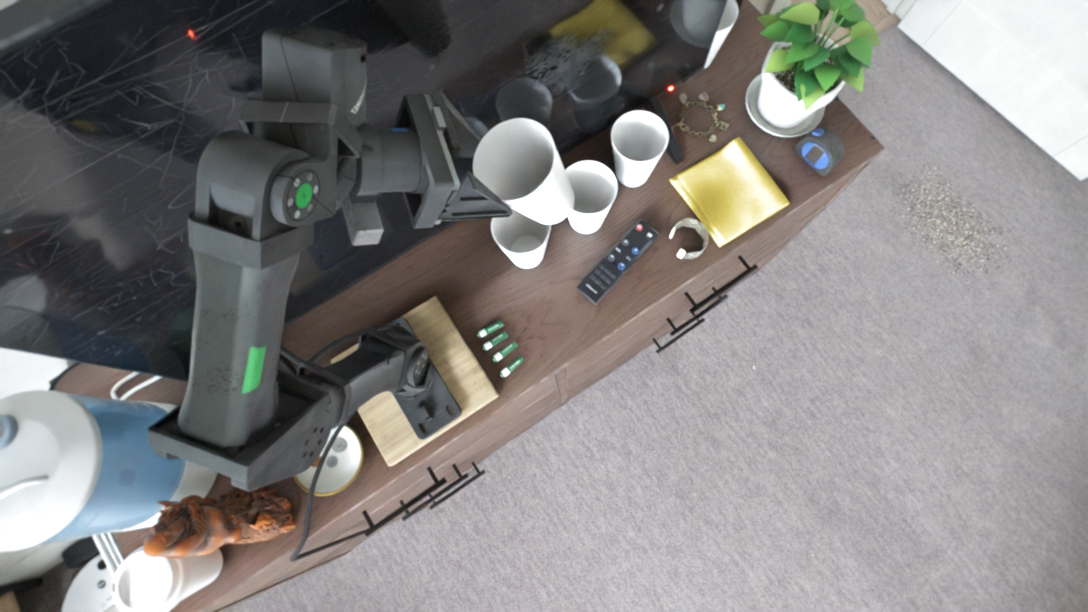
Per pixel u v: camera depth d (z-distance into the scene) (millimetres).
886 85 2037
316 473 854
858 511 1668
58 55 379
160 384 925
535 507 1681
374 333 751
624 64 819
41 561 1564
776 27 892
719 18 870
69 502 636
